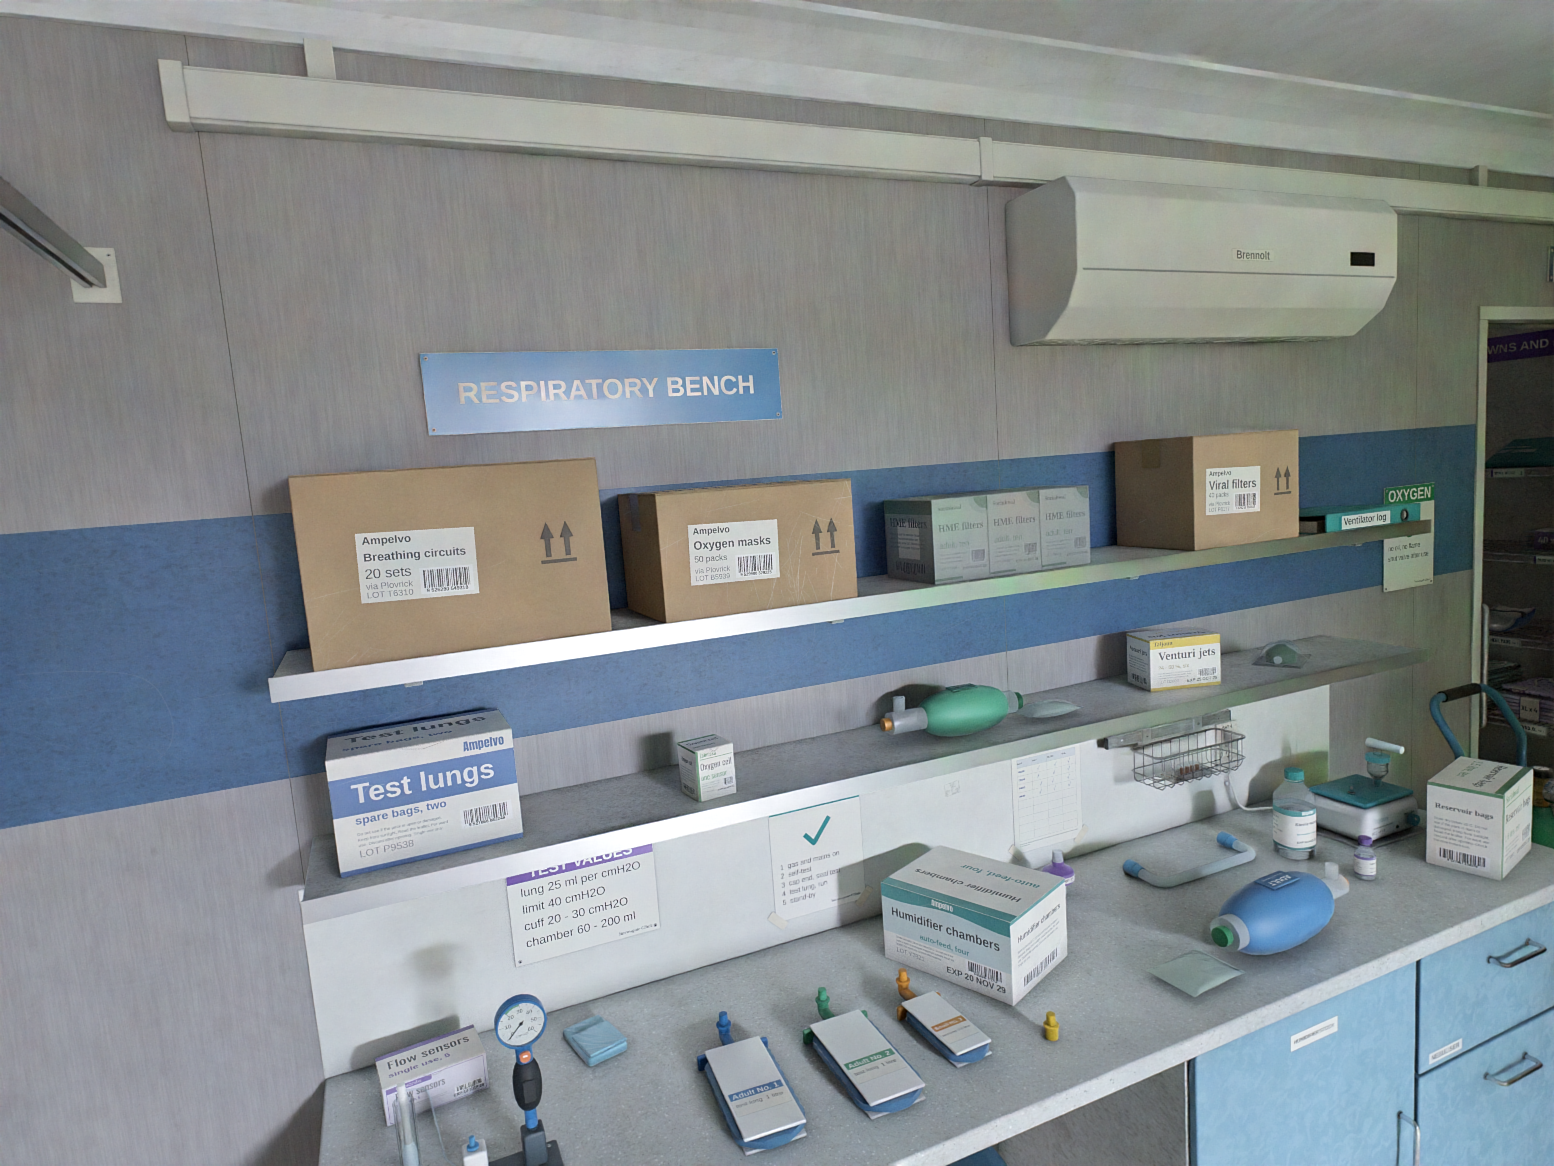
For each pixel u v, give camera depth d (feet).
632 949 5.543
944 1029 4.802
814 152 5.472
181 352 4.384
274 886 4.739
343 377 4.673
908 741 5.691
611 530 5.298
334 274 4.618
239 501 4.533
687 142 5.157
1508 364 13.307
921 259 5.977
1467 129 7.870
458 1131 4.424
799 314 5.661
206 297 4.407
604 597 4.489
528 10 4.762
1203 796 7.421
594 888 5.402
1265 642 7.594
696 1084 4.642
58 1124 4.442
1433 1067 5.783
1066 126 6.344
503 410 4.985
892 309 5.921
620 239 5.181
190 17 4.255
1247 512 6.254
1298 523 6.459
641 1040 5.036
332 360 4.646
